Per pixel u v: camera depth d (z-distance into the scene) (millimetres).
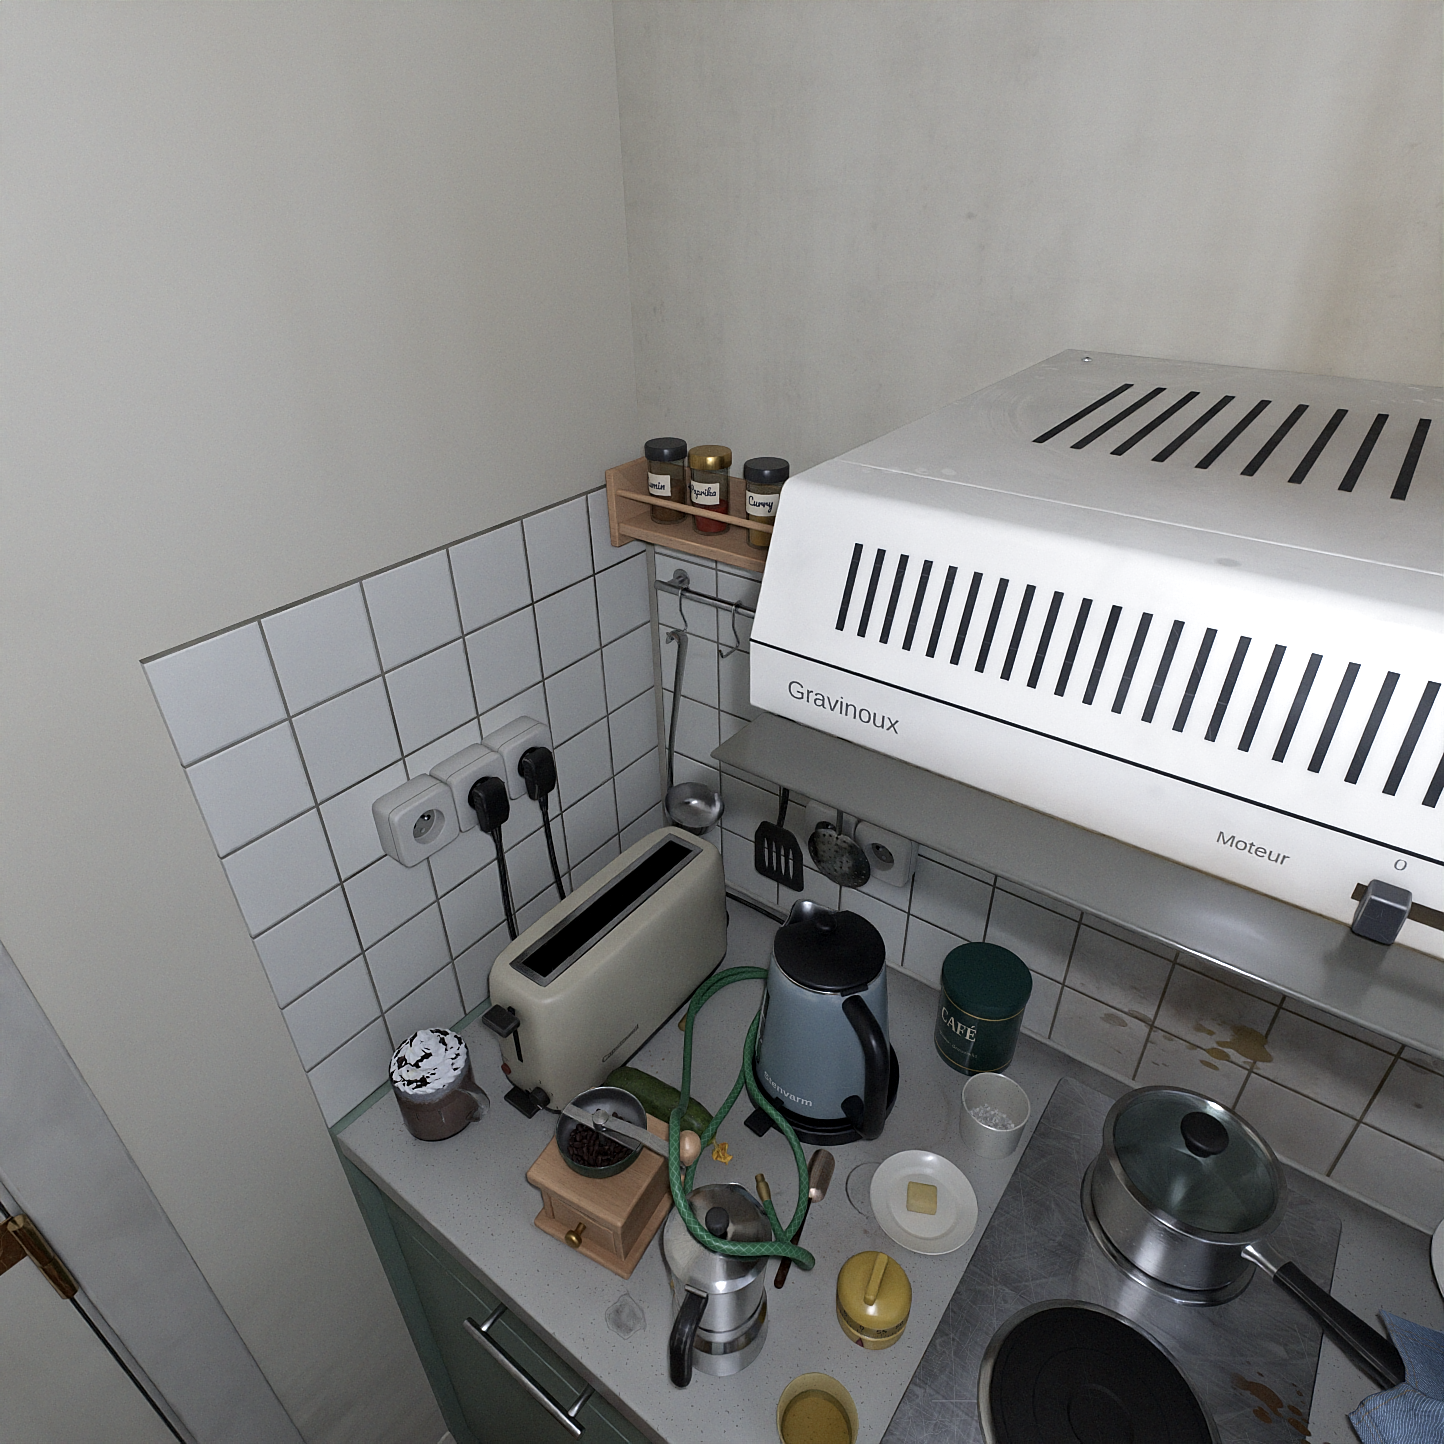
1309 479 463
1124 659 389
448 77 773
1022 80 708
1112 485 458
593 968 987
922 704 444
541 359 946
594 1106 925
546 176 882
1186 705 376
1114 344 750
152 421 673
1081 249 734
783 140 840
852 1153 999
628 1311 866
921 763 460
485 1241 923
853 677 462
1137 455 501
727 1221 758
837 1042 949
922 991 1189
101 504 663
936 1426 783
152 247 639
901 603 443
